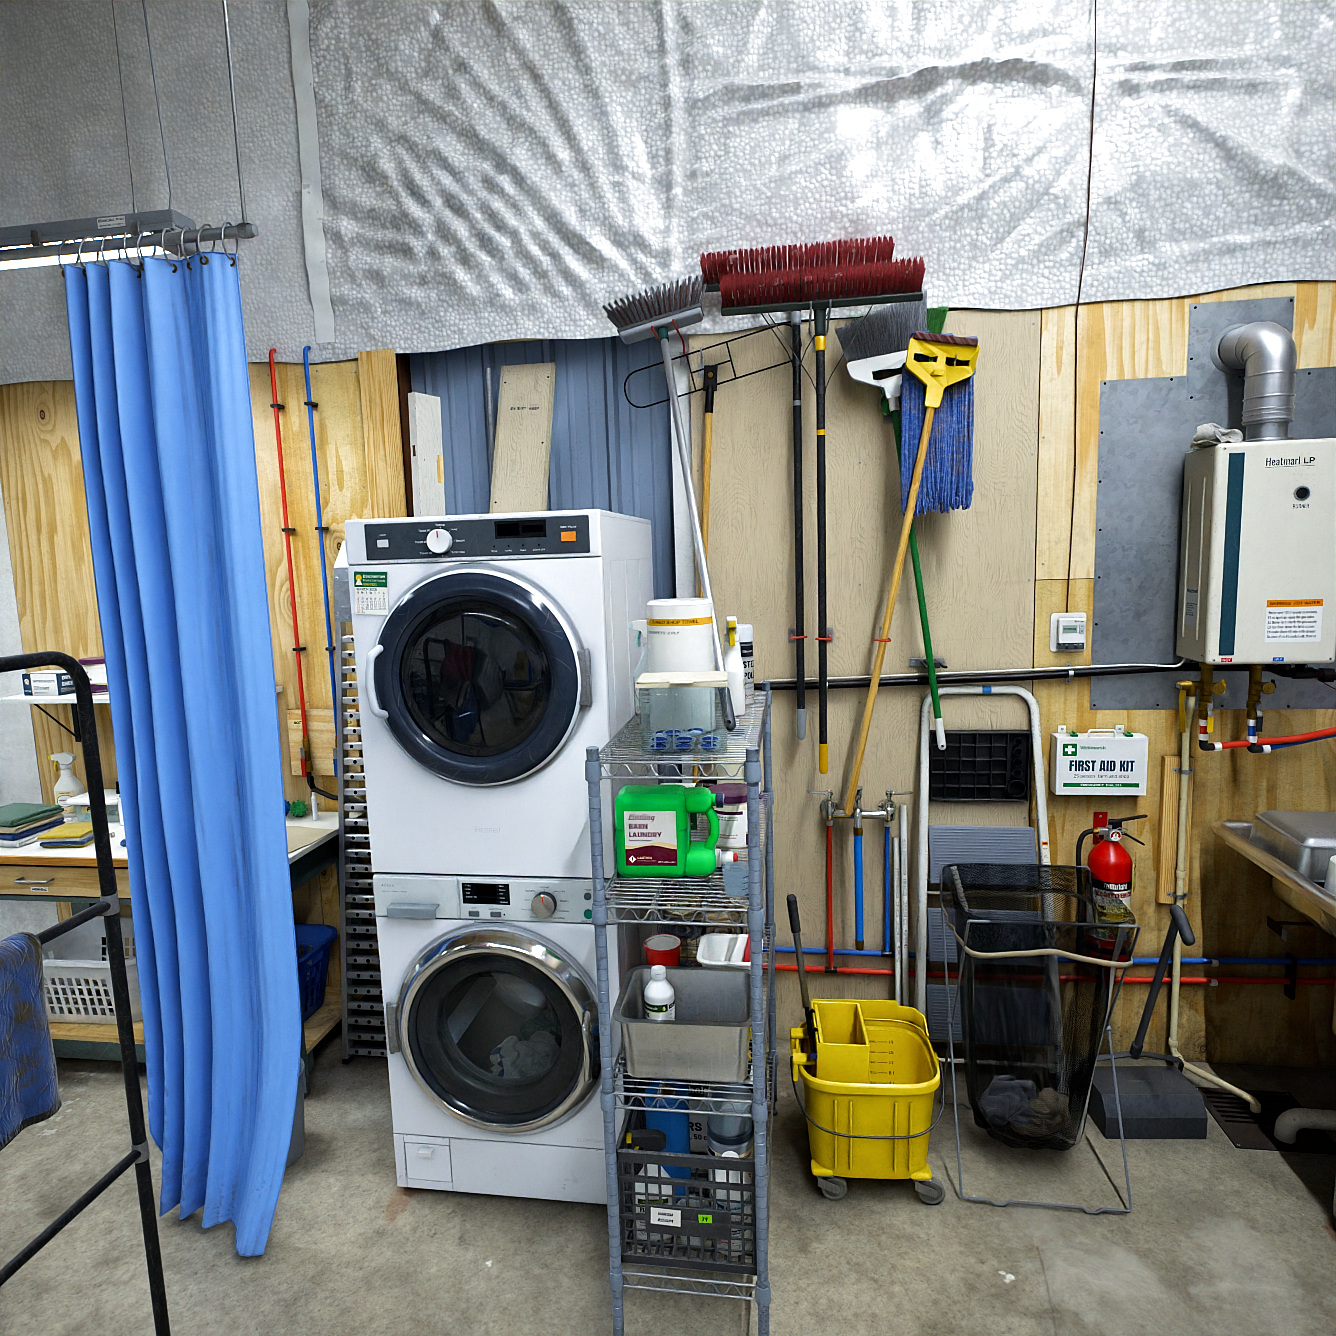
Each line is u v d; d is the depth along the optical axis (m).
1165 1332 1.973
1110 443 2.761
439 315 3.024
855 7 2.690
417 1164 2.468
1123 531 2.791
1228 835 2.679
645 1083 2.272
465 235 2.923
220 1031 2.293
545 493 2.954
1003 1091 2.528
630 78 2.822
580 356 3.101
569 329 2.967
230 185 3.053
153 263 2.050
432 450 2.823
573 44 2.827
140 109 3.085
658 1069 1.912
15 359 3.304
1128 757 2.814
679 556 3.045
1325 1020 2.902
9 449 3.373
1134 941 2.237
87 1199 1.645
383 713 2.220
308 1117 2.849
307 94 2.985
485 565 2.198
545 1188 2.413
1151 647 2.825
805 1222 2.332
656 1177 1.927
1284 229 2.585
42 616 3.451
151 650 2.168
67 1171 2.631
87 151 3.135
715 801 1.971
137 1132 1.772
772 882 2.677
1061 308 2.731
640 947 2.599
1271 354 2.492
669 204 2.857
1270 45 2.527
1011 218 2.687
